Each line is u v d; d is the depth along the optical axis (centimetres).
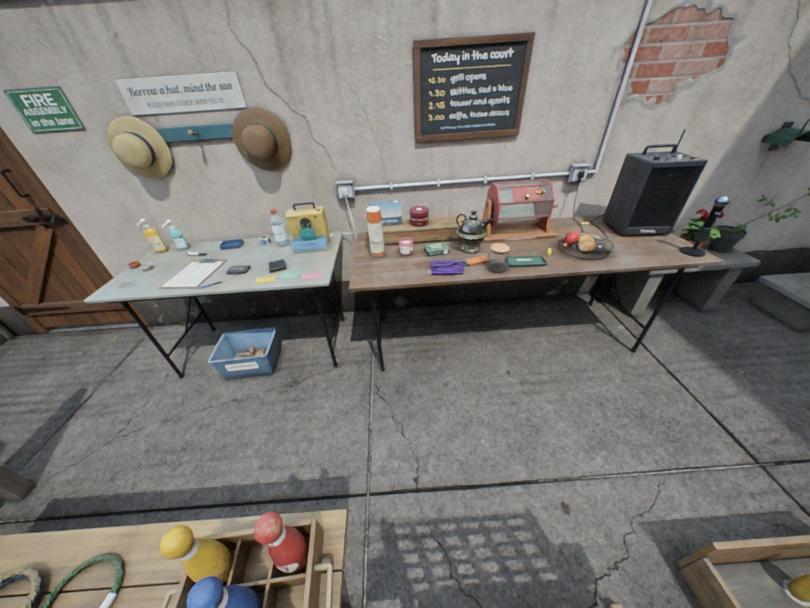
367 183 195.5
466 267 162.3
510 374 194.7
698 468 144.3
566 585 114.0
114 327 258.1
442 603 112.1
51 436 177.5
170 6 142.6
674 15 153.1
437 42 153.3
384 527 132.0
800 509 129.0
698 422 162.0
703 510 130.4
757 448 149.7
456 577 117.6
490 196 184.7
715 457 147.3
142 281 169.9
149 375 211.4
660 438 156.3
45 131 169.6
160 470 157.5
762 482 137.6
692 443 153.3
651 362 196.0
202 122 171.1
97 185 188.5
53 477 157.7
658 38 158.3
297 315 257.9
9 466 163.9
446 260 166.5
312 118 172.4
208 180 189.8
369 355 215.2
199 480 152.3
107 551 69.6
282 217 206.4
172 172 186.0
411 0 145.2
